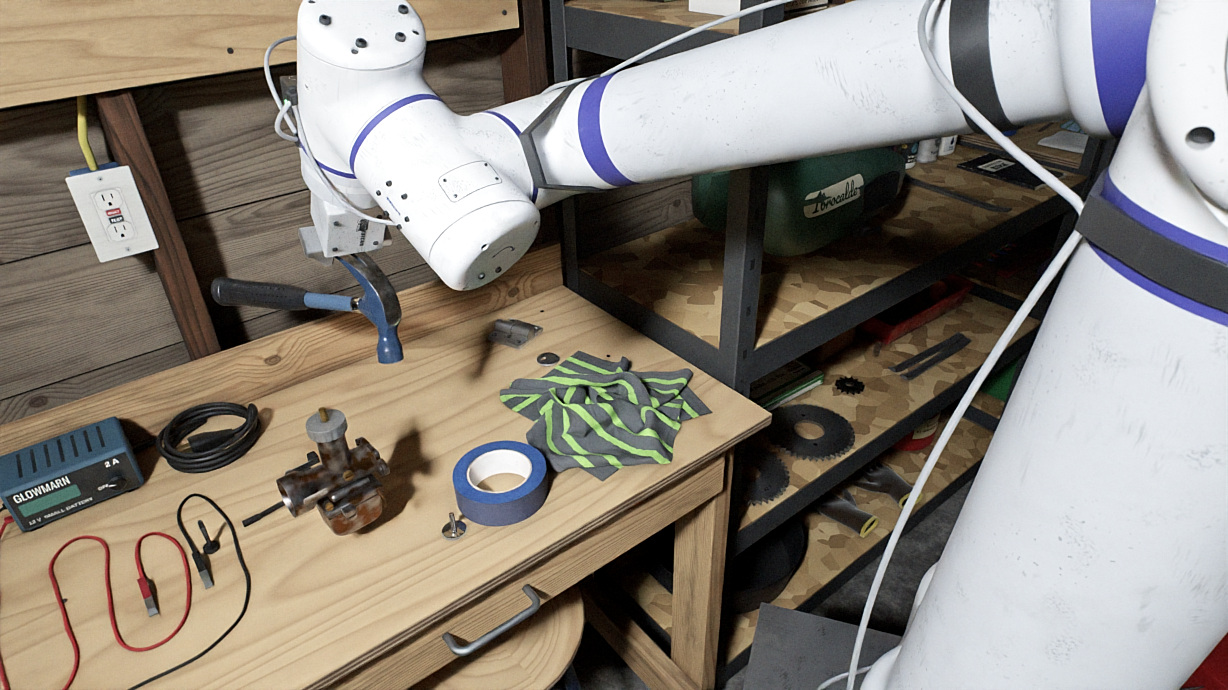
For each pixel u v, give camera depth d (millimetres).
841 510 1908
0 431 942
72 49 838
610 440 1038
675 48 1007
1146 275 278
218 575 851
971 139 2048
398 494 958
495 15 1138
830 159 1286
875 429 1609
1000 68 413
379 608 808
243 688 730
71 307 1037
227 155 1083
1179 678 360
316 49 569
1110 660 351
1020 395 361
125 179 936
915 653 464
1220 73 223
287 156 1136
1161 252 271
